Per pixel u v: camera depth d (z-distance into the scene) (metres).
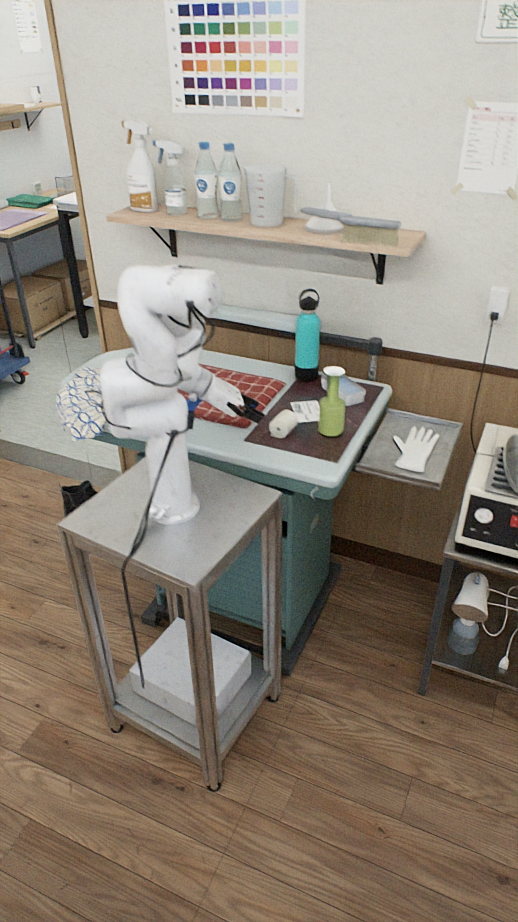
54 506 2.924
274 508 1.618
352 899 1.618
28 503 2.945
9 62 4.282
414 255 1.893
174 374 1.305
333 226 1.825
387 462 1.752
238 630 2.325
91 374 2.082
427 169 1.758
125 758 1.931
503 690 2.108
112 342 2.551
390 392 2.017
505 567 1.693
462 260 1.845
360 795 1.831
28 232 4.042
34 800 1.831
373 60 1.675
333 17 1.661
